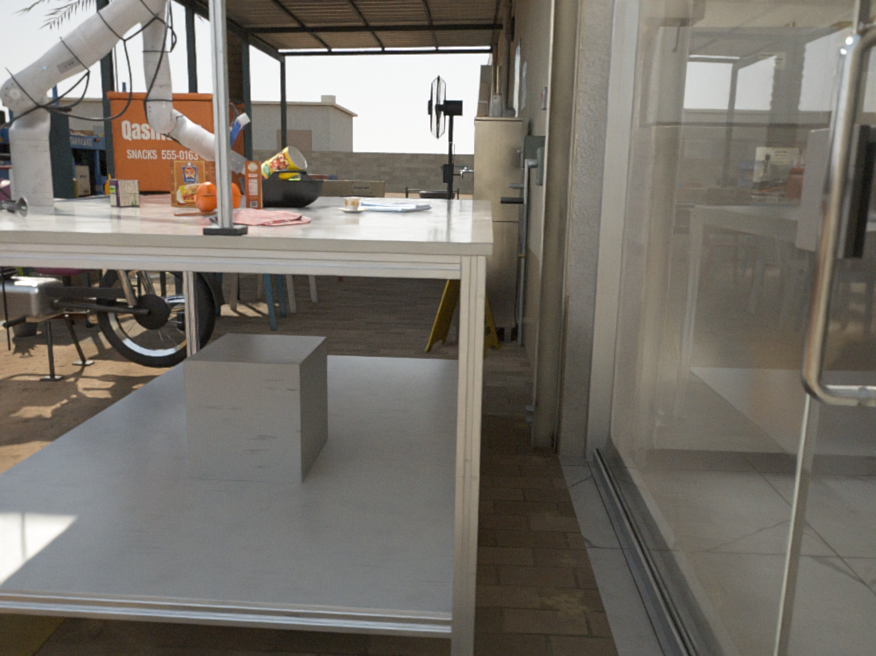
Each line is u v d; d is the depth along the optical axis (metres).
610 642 1.667
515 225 4.418
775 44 2.294
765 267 2.438
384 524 1.700
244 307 5.569
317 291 6.370
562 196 2.658
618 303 2.597
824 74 2.294
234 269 1.259
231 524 1.684
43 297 3.574
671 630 1.648
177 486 1.878
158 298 3.588
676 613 1.703
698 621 1.753
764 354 2.497
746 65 2.316
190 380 1.873
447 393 2.716
